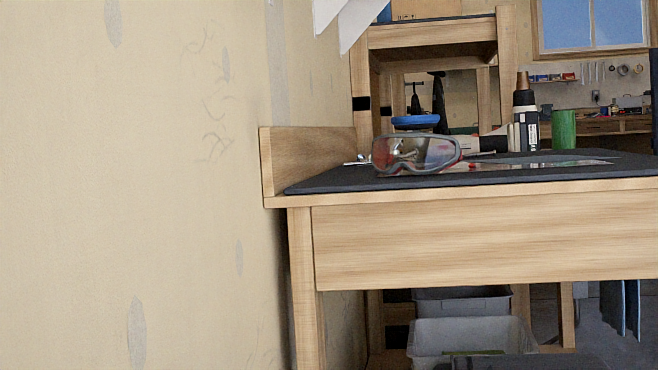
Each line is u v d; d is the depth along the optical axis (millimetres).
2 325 531
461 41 2889
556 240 1315
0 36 549
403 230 1343
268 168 1333
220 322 1050
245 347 1173
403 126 2379
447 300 2331
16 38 570
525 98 2596
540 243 1318
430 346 2367
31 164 581
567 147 2424
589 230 1308
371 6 2601
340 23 2616
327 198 1324
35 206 584
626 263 1304
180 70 940
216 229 1055
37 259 582
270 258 1379
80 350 643
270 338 1345
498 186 1291
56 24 632
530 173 1331
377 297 2721
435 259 1340
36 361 573
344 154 2403
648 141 9196
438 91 4569
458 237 1333
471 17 2884
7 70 555
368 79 2898
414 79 9460
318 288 1366
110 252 712
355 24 2610
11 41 563
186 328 910
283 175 1425
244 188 1221
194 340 937
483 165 1628
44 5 614
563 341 2659
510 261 1325
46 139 606
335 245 1358
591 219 1306
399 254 1346
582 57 9224
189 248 937
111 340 704
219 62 1116
